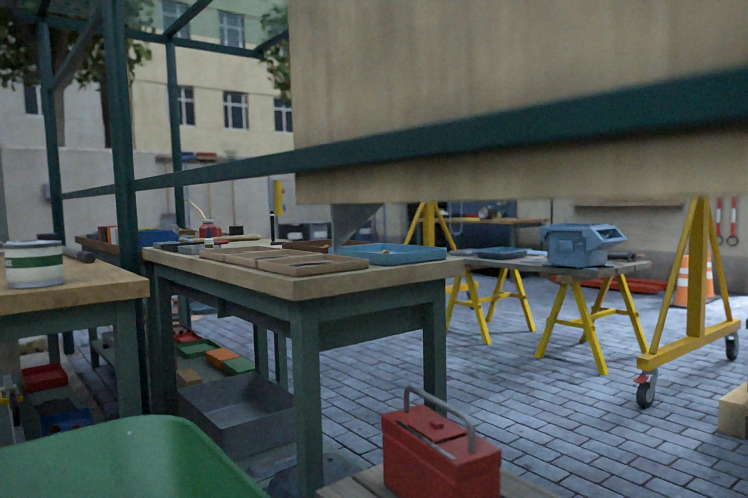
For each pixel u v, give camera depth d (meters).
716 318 4.257
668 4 0.456
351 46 0.828
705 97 0.412
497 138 0.576
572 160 0.541
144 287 1.246
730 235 5.205
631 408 2.506
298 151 0.924
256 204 8.878
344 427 2.386
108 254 2.627
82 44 2.485
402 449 0.973
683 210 5.531
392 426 1.000
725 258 5.255
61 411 2.056
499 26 0.600
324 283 1.086
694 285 2.790
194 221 8.251
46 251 1.161
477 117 0.596
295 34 0.961
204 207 8.335
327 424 2.410
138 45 10.738
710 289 5.060
